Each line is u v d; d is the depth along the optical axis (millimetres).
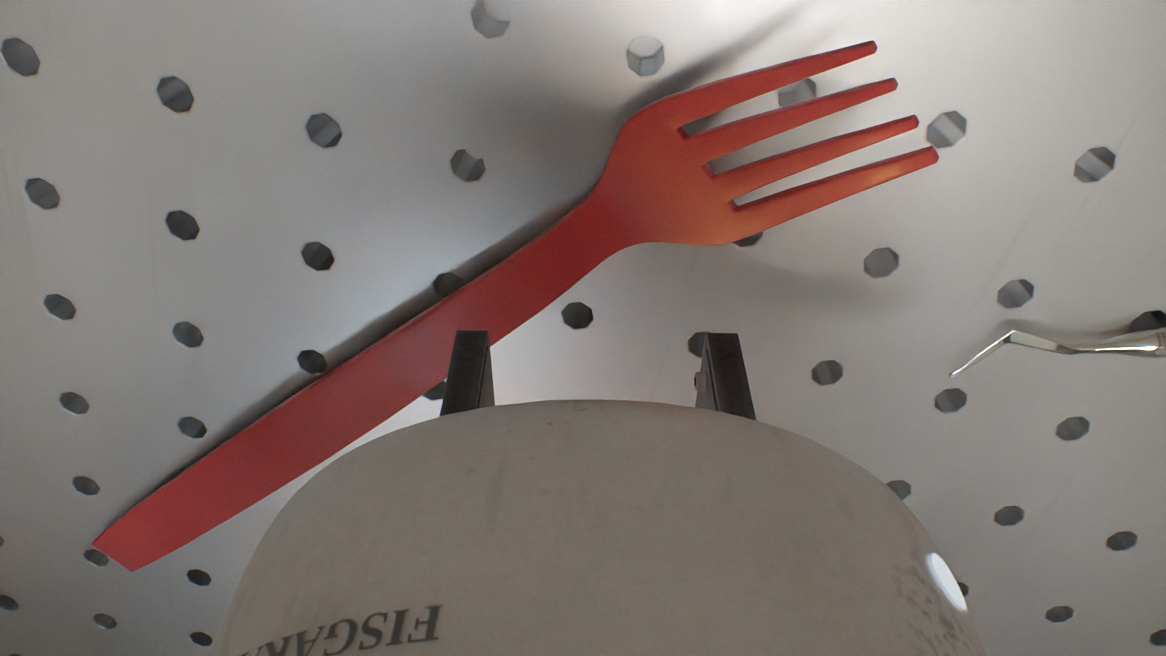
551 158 140
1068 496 172
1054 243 142
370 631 59
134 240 154
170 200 149
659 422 74
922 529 79
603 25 128
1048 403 159
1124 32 123
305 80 136
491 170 142
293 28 131
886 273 148
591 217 142
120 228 153
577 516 64
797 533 66
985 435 165
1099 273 144
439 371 157
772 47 128
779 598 60
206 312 162
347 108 138
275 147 142
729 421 77
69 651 226
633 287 152
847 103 107
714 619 58
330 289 157
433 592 61
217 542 198
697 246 147
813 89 133
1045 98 129
